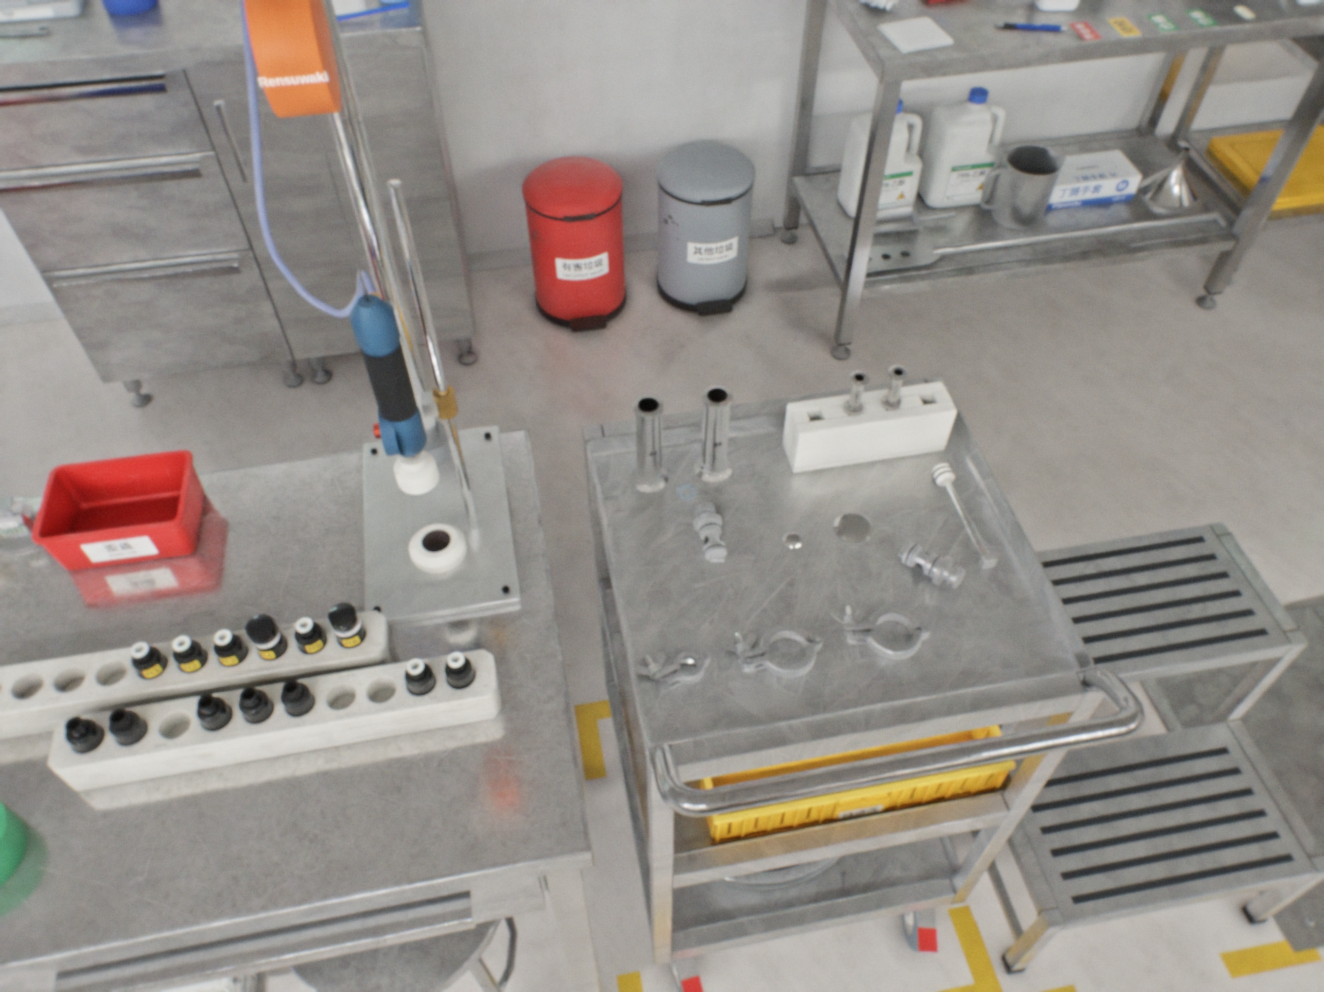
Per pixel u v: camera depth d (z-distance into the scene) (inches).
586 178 98.52
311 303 93.09
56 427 98.67
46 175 79.18
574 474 94.68
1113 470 94.79
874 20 84.38
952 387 101.86
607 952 67.89
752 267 114.16
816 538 49.72
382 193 86.06
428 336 40.41
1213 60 108.75
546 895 70.26
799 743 41.57
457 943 50.23
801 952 67.86
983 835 56.64
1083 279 112.55
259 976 60.05
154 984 39.27
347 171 40.19
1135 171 105.64
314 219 86.72
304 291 91.97
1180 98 116.18
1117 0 86.29
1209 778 65.56
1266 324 107.65
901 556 48.39
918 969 67.19
